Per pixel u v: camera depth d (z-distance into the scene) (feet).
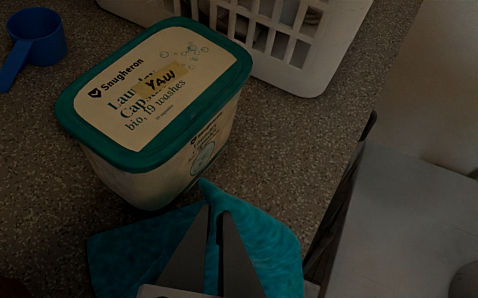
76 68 1.641
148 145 1.021
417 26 3.269
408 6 2.175
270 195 1.419
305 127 1.613
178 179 1.225
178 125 1.068
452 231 1.836
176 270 0.624
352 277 1.657
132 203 1.269
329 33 1.365
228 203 0.859
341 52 1.466
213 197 0.866
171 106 1.101
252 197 1.406
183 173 1.231
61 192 1.330
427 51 3.379
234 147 1.513
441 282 1.692
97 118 1.049
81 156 1.415
